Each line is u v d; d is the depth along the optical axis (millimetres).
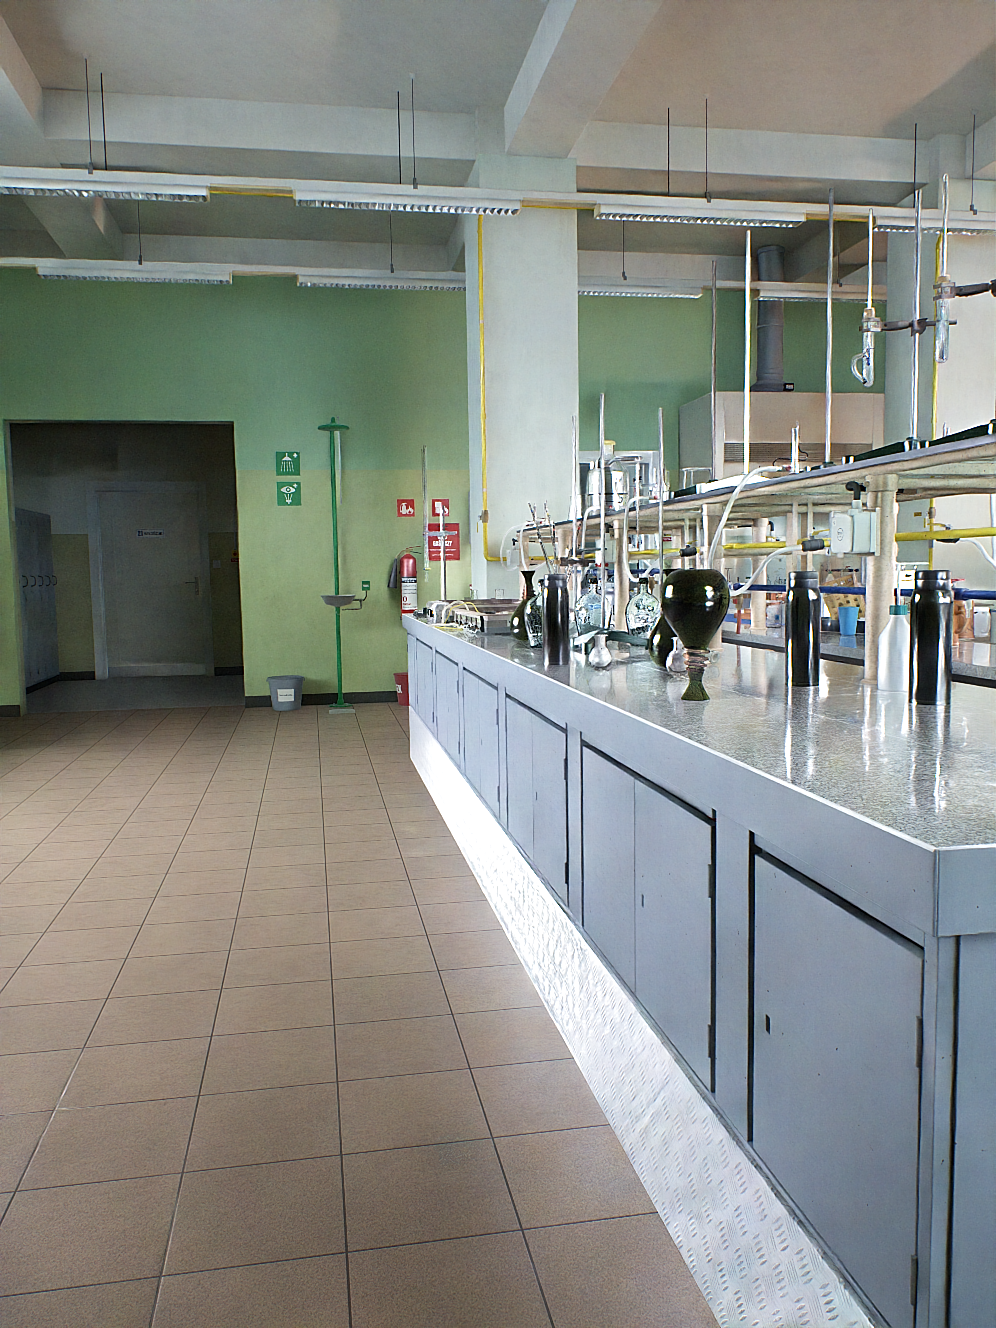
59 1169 2016
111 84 5850
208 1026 2643
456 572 9123
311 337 8727
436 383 8942
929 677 1868
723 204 6141
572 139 6046
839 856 1109
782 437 8671
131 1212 1876
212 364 8610
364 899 3645
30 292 8319
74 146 6029
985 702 1902
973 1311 1021
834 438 8752
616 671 2585
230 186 5656
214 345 8599
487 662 3302
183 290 8517
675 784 1609
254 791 5485
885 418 7451
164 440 11439
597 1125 2142
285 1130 2143
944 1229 1011
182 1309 1626
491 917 3434
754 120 6469
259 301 8628
